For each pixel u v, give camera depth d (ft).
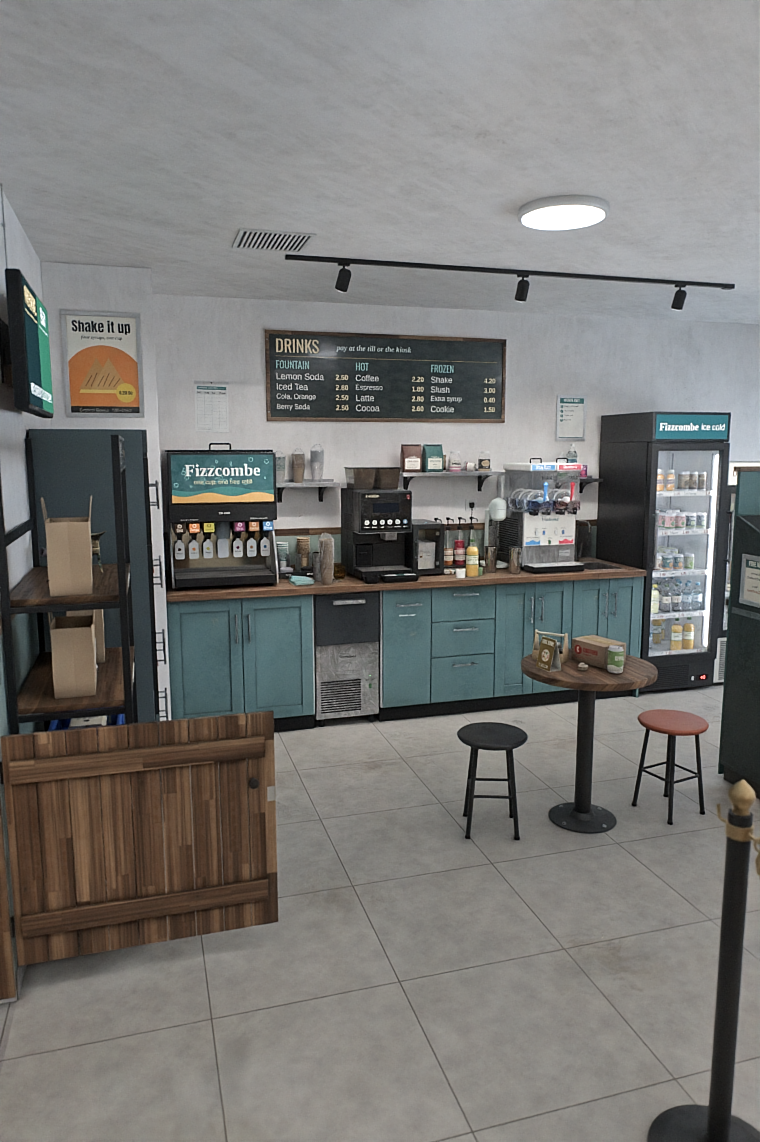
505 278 14.750
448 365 18.008
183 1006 8.093
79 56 6.416
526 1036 7.665
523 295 14.102
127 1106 6.859
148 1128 6.636
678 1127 6.498
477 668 16.884
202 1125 6.664
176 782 8.309
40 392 9.210
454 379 18.095
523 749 15.018
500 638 16.937
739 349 20.173
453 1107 6.839
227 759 8.375
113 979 8.510
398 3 5.669
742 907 5.886
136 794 8.208
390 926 9.444
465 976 8.542
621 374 19.330
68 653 8.788
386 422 17.838
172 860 8.417
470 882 10.400
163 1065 7.316
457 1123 6.677
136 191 9.753
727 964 5.970
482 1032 7.720
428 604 16.355
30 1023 7.858
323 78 6.807
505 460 18.789
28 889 8.035
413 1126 6.648
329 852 11.188
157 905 8.386
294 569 17.676
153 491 14.359
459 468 17.932
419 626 16.368
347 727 16.239
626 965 8.717
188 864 8.473
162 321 16.205
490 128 7.875
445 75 6.759
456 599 16.517
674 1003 8.117
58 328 13.539
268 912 8.812
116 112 7.478
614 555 18.932
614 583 17.540
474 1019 7.896
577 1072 7.220
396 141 8.199
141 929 8.429
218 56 6.423
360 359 17.420
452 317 17.923
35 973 8.611
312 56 6.427
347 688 16.184
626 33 6.086
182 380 16.478
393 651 16.284
